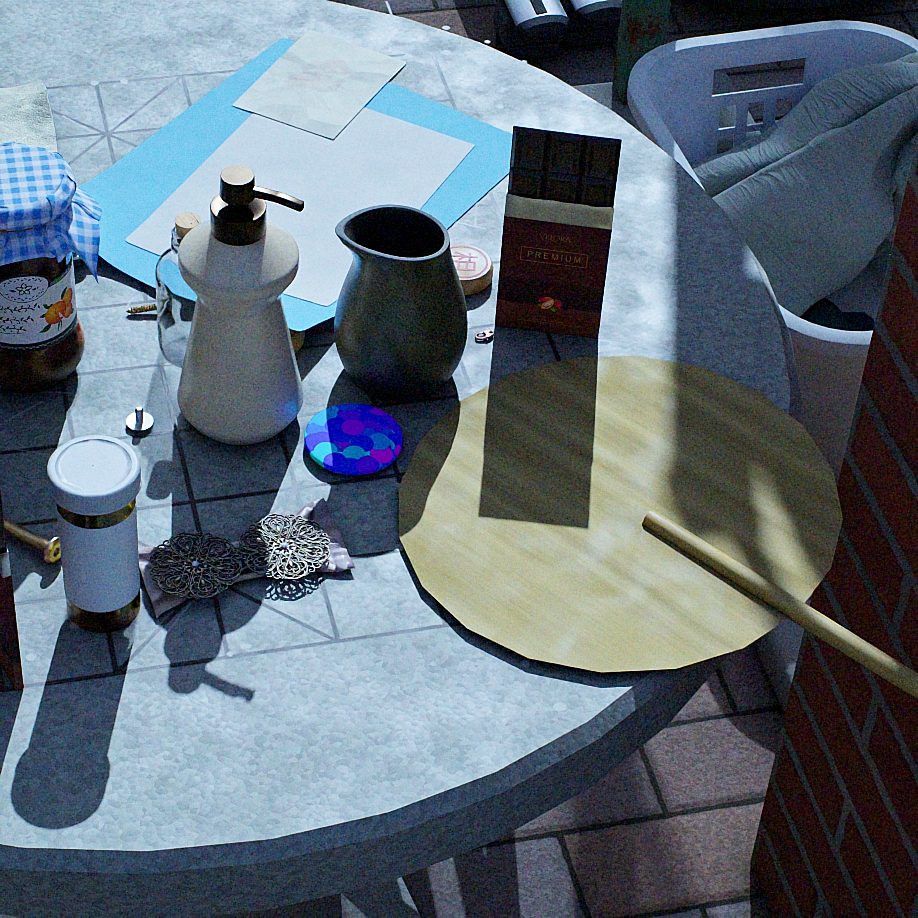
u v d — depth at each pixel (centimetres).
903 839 170.8
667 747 216.2
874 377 165.2
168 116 161.3
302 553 130.9
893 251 159.1
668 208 156.7
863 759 176.6
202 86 164.0
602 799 211.4
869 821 177.0
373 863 120.3
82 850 116.4
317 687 124.8
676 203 157.2
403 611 129.1
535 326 146.5
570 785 125.5
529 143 137.5
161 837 117.2
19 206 130.3
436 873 204.6
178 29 169.0
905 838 170.4
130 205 153.7
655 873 205.8
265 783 120.0
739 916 203.0
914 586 162.9
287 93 163.6
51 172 132.6
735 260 153.1
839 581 176.8
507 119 163.1
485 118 163.0
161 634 127.0
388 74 166.0
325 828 118.2
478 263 149.4
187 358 135.9
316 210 154.3
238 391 134.6
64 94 162.5
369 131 161.0
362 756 121.6
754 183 248.8
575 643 127.4
